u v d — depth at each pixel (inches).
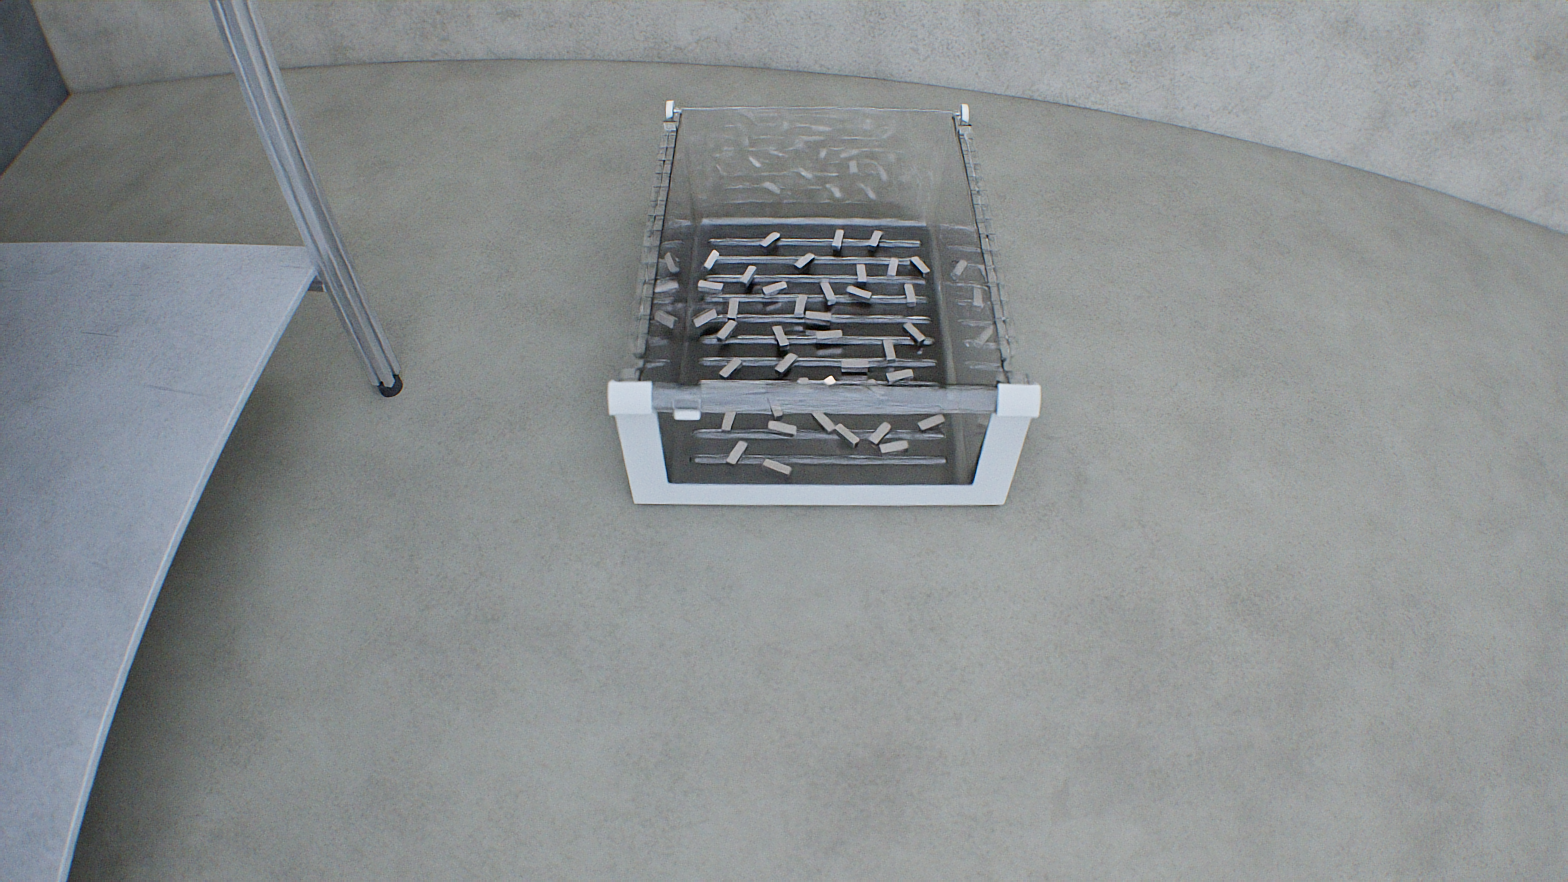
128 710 33.46
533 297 47.26
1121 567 38.41
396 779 32.86
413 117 57.18
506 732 34.25
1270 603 37.19
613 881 31.01
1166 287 47.96
